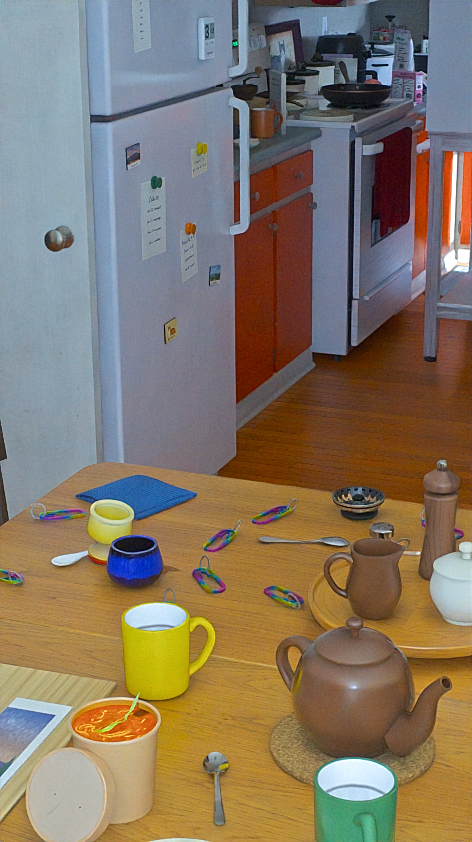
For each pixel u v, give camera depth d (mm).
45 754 1735
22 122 3395
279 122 5338
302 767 1696
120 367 3717
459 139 5535
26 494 3702
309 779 1677
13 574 2198
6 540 2335
